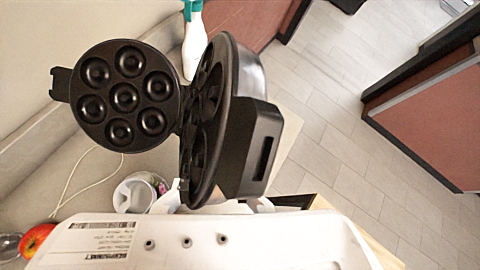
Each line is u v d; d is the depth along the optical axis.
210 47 0.185
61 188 0.364
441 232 1.694
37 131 0.318
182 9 0.498
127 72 0.266
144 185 0.394
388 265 0.458
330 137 1.729
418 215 1.691
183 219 0.110
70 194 0.365
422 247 1.577
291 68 1.912
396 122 1.697
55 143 0.371
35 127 0.310
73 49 0.310
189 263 0.087
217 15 0.684
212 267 0.087
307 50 2.086
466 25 1.108
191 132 0.209
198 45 0.422
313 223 0.117
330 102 1.885
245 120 0.088
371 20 2.813
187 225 0.107
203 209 0.425
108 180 0.394
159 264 0.085
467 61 1.035
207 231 0.105
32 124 0.306
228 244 0.099
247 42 1.249
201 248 0.095
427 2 4.036
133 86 0.268
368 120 1.879
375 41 2.596
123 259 0.084
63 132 0.375
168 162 0.441
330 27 2.397
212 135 0.121
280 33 1.932
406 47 2.820
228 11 0.735
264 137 0.089
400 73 1.550
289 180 1.482
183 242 0.094
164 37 0.483
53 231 0.090
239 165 0.087
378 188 1.675
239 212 0.442
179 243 0.096
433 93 1.301
